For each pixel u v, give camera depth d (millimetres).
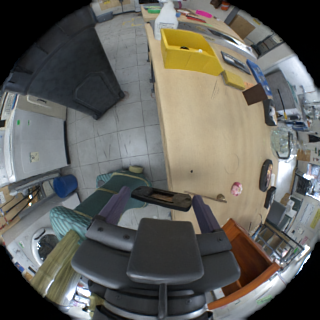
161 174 1192
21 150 281
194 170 309
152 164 1167
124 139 1101
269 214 1085
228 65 238
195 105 274
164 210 1279
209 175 315
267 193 353
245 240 283
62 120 877
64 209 217
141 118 1072
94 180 1158
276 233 739
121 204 114
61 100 391
